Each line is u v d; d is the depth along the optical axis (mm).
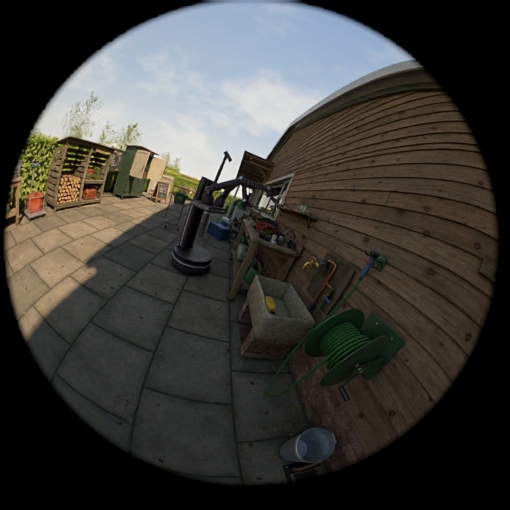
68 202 1692
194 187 10164
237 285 1810
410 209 639
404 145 674
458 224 307
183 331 1151
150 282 1518
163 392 583
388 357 468
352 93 1267
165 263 2011
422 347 327
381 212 877
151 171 4725
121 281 1281
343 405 506
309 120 2911
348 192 1290
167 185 5432
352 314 605
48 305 451
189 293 1672
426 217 525
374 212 941
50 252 815
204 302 1640
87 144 1553
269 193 1717
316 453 256
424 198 543
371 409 338
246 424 546
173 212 4922
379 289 737
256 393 817
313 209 1847
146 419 342
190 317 1342
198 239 3487
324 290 1174
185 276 1950
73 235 1330
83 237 1451
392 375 387
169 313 1264
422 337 353
